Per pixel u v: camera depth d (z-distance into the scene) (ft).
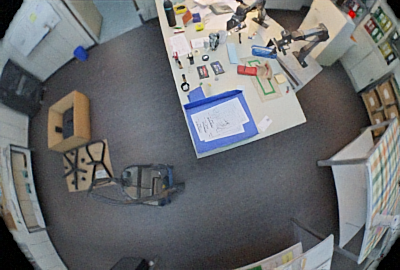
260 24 3.867
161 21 3.781
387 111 3.742
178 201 4.996
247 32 3.594
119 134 5.555
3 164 2.262
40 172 5.166
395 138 2.420
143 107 5.765
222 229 4.732
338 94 5.764
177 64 3.392
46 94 6.261
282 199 4.894
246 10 2.646
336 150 5.190
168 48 3.513
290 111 3.094
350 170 4.231
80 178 5.146
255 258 4.366
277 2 6.240
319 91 5.795
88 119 5.603
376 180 2.225
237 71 3.237
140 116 5.689
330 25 3.617
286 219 4.701
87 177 5.162
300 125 5.477
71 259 3.947
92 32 5.919
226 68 3.339
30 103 4.899
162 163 5.296
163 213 4.899
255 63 3.355
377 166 2.314
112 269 3.234
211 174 5.185
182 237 4.681
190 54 3.107
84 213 4.804
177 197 5.028
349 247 3.809
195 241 4.638
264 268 3.718
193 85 3.261
